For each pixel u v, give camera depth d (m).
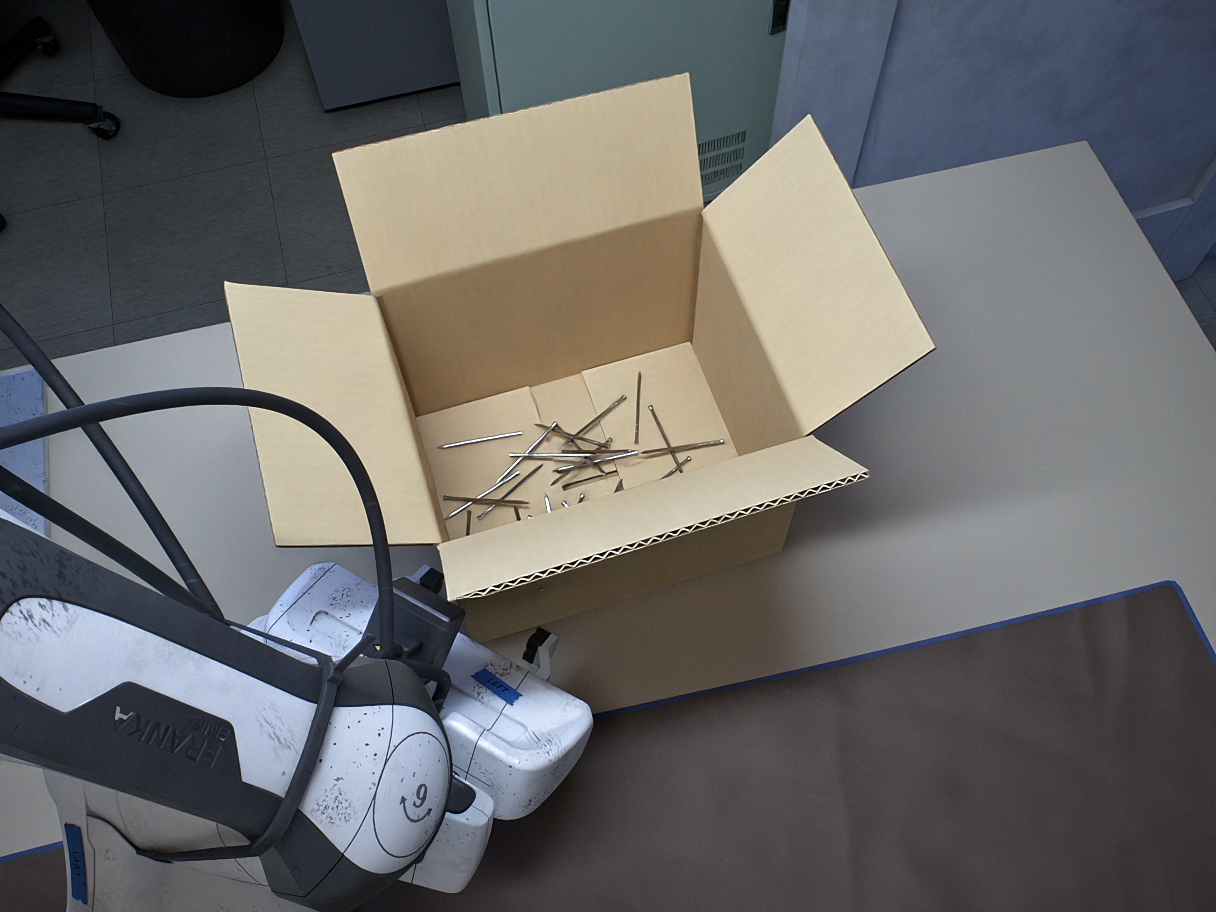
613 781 0.745
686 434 0.859
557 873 0.718
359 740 0.428
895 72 1.307
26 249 2.052
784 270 0.708
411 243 0.720
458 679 0.658
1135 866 0.714
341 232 2.056
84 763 0.345
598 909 0.708
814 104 1.291
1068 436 0.862
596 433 0.866
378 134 2.168
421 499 0.660
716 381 0.853
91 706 0.344
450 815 0.567
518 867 0.721
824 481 0.587
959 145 1.464
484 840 0.581
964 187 0.980
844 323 0.672
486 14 1.547
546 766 0.620
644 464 0.848
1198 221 1.802
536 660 0.707
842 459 0.615
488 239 0.733
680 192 0.750
